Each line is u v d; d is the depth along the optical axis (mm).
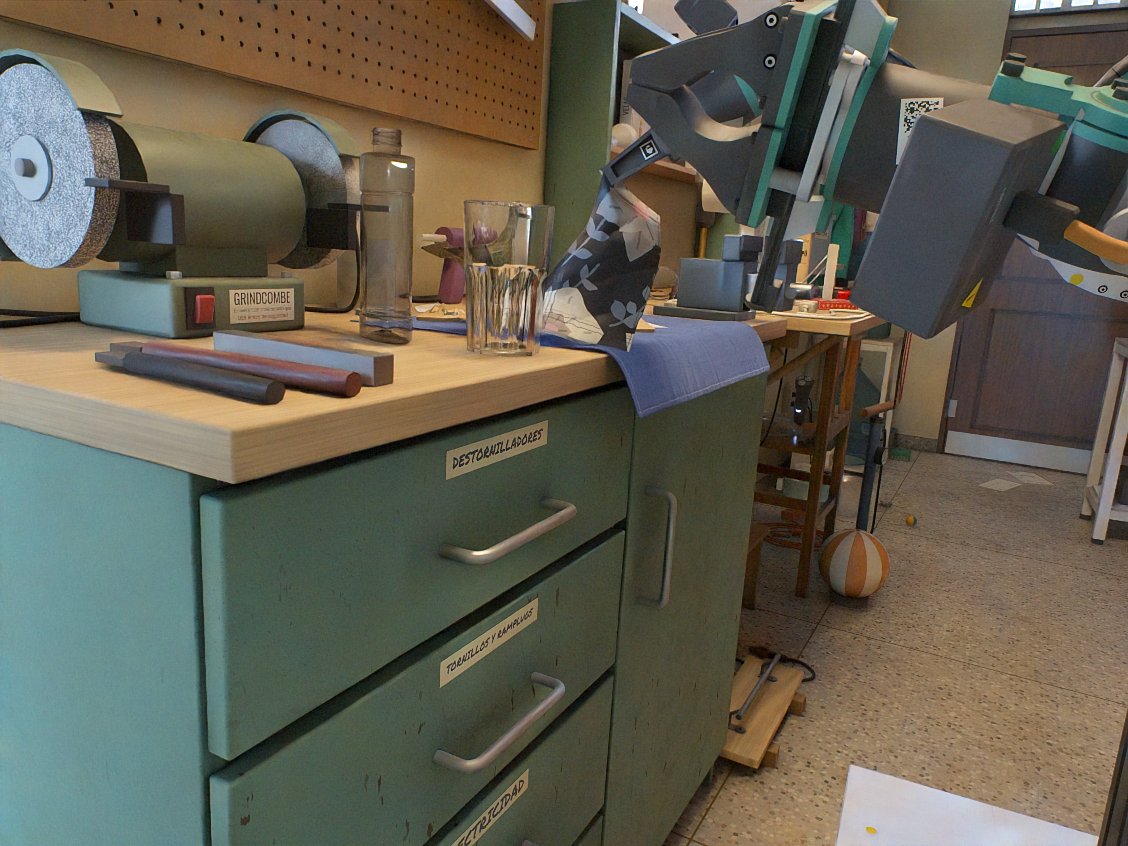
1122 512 3051
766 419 2729
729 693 1505
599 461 852
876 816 781
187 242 720
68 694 538
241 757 502
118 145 675
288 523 484
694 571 1201
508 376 633
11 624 557
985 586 2629
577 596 856
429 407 552
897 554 2867
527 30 1349
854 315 1451
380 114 1173
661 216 2080
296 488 485
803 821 1485
